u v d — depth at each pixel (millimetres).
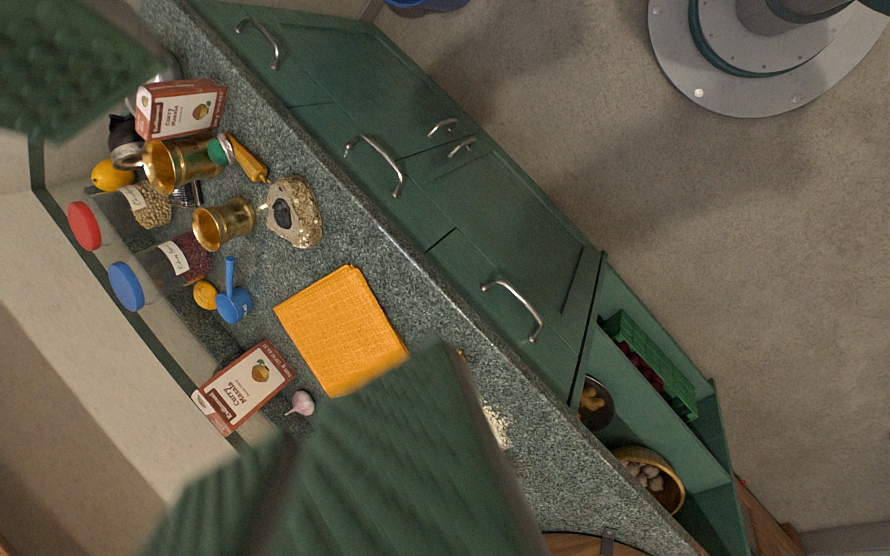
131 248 881
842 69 845
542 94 1235
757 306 1185
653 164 1175
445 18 1259
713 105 1003
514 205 1074
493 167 1145
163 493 661
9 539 511
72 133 61
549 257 1017
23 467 560
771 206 1066
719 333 1271
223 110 664
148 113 537
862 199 955
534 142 1305
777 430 1297
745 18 780
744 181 1076
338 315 709
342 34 1078
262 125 638
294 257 723
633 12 1034
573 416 628
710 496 965
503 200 1048
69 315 724
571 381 733
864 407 1141
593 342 971
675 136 1117
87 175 906
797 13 620
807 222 1036
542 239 1056
